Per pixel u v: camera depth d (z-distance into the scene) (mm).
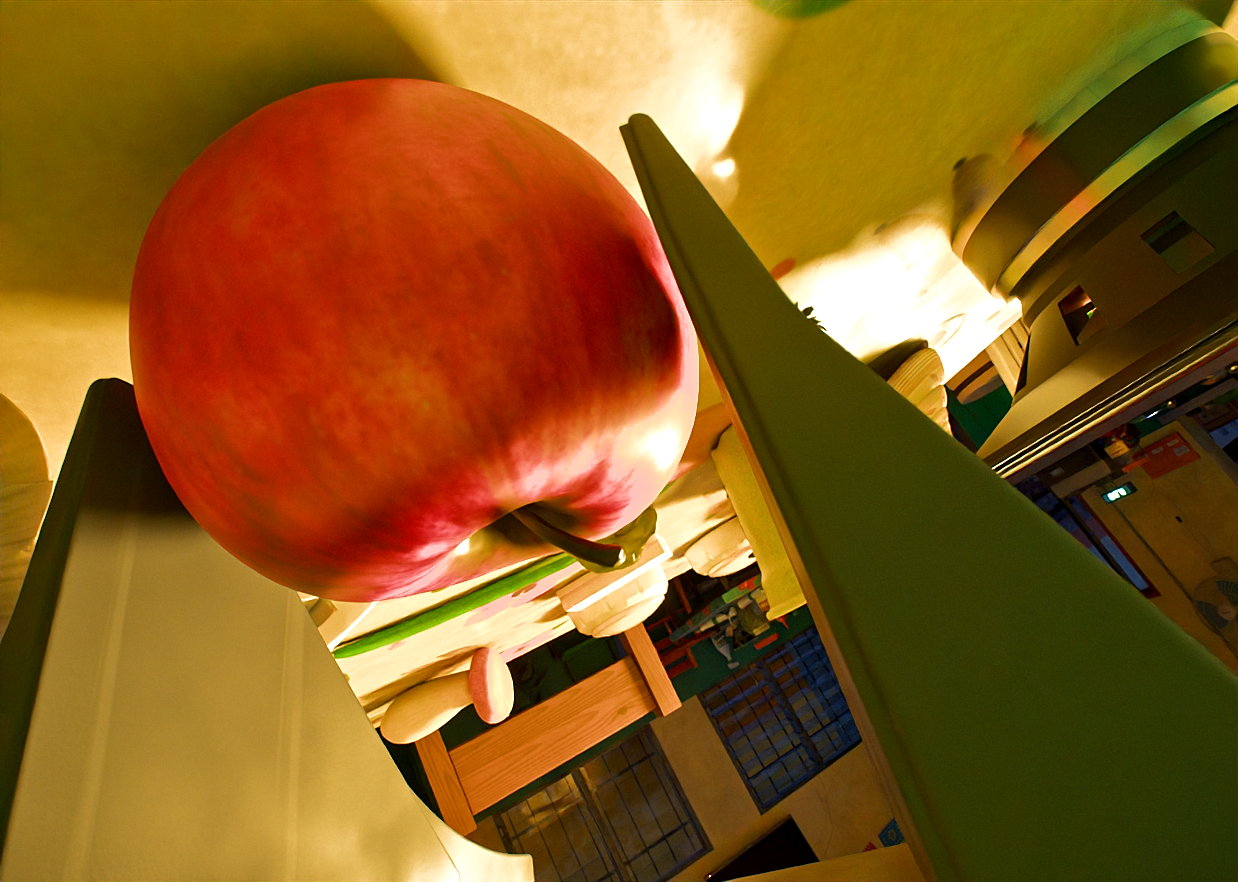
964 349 402
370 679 374
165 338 52
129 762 60
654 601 493
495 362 53
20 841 50
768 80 110
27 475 67
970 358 440
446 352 51
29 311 79
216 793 68
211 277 50
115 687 61
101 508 65
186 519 74
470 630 393
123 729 60
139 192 73
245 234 50
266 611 82
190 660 69
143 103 66
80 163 67
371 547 57
